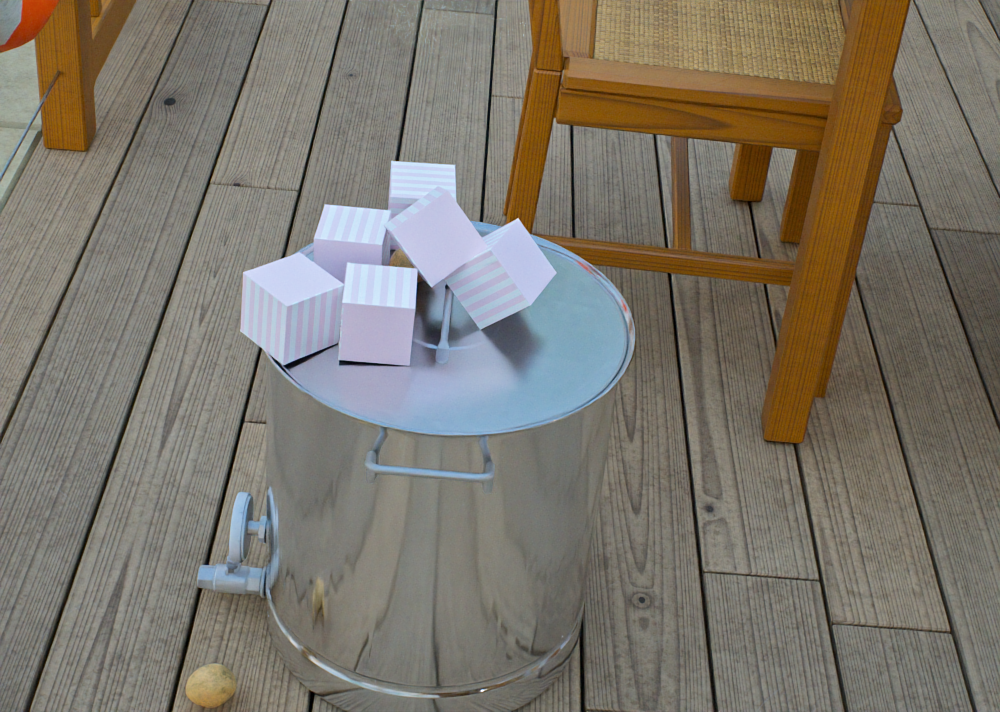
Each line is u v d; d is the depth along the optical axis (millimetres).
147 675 1754
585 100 2028
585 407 1523
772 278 2163
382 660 1663
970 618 1930
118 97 2801
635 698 1784
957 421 2244
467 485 1525
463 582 1598
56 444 2049
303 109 2820
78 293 2319
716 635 1873
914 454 2176
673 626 1879
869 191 2069
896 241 2623
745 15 2189
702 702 1788
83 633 1796
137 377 2174
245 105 2815
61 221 2468
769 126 2030
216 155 2675
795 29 2166
